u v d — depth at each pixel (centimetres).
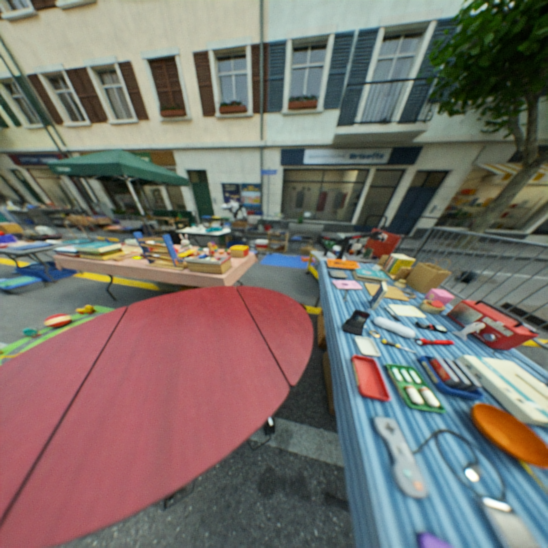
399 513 28.1
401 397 45.6
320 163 567.8
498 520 27.0
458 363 49.8
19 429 35.7
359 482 33.8
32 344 124.8
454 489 30.7
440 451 35.3
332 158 552.7
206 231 307.6
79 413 38.7
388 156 521.0
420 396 45.7
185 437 35.5
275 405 41.9
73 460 31.8
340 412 48.7
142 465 31.5
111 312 73.8
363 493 31.9
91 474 30.2
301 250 393.1
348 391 46.8
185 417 38.8
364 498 31.3
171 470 31.1
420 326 72.0
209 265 116.0
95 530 25.1
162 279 130.8
